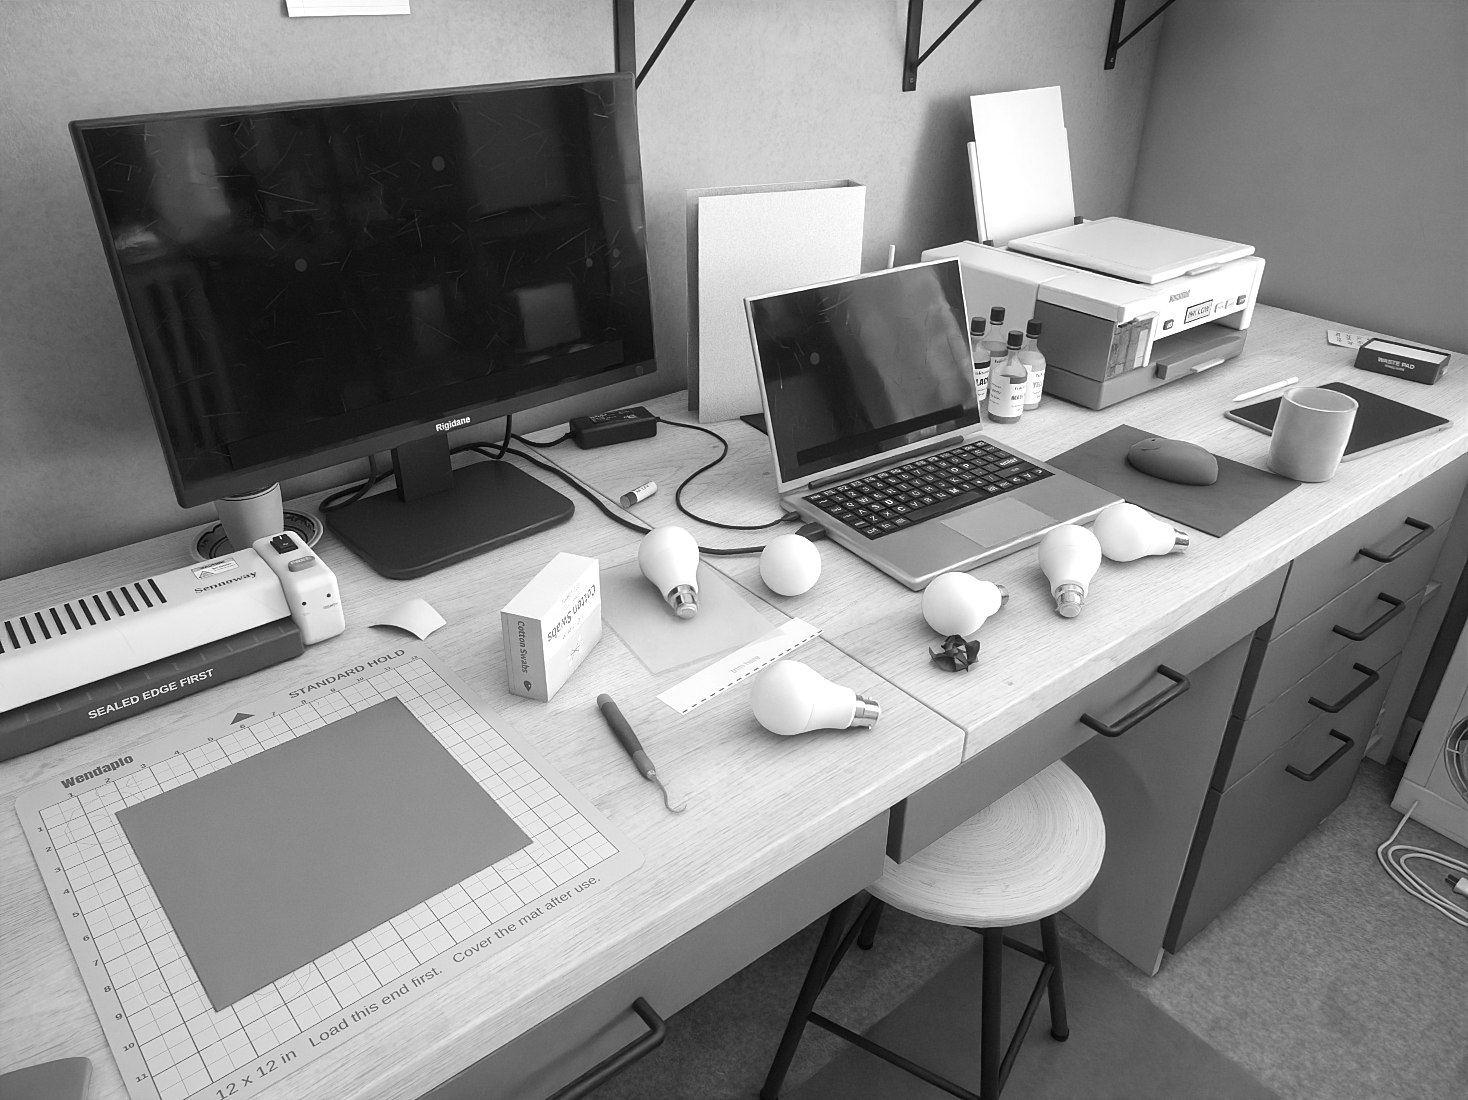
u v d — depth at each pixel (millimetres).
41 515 1109
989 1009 1181
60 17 960
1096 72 1878
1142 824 1502
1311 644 1374
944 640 1008
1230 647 1311
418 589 1079
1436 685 1916
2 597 1061
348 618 1034
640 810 812
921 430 1326
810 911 852
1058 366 1504
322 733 885
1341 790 1768
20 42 949
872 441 1286
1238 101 1879
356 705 917
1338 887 1727
